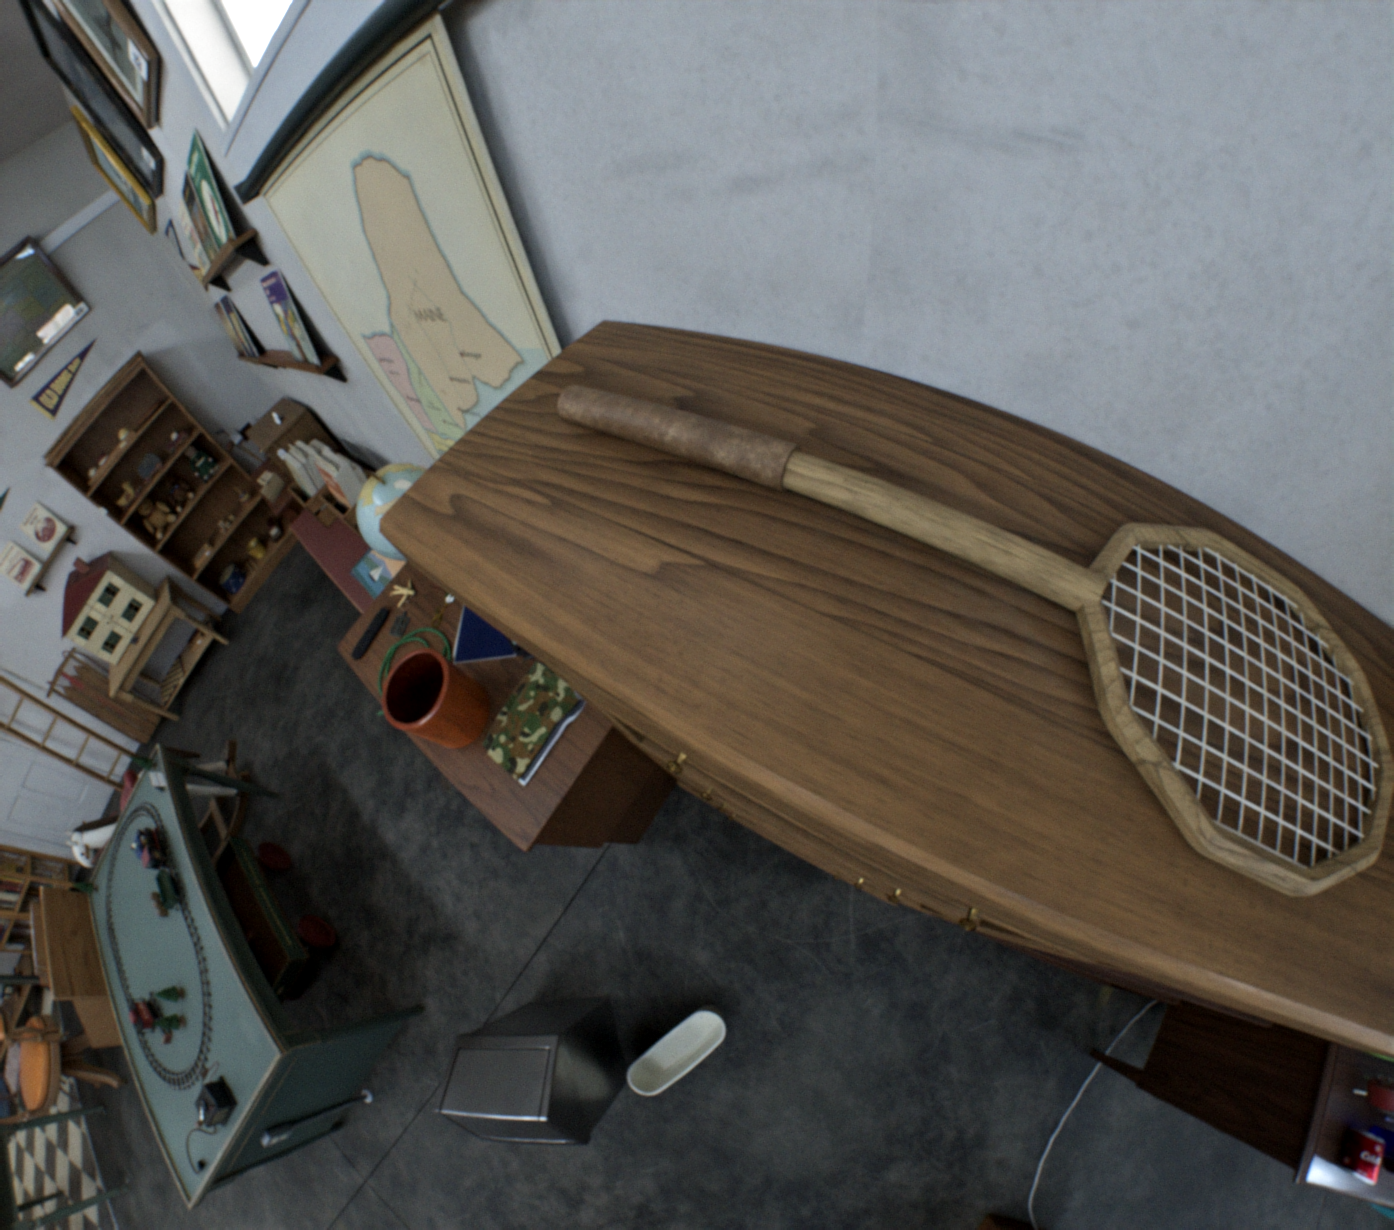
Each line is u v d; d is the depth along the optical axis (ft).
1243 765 0.450
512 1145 3.081
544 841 2.915
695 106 0.744
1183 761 0.493
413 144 1.027
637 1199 2.664
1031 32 0.322
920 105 0.543
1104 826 0.487
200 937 2.578
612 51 0.671
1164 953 0.358
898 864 0.590
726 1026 3.836
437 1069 3.635
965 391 1.017
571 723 3.104
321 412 5.776
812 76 0.587
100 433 4.722
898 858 0.556
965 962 3.751
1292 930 0.277
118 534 5.743
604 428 1.019
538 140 0.970
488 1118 2.127
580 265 1.344
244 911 4.196
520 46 0.702
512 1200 2.612
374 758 6.106
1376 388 0.277
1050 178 0.519
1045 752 0.566
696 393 1.126
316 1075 2.521
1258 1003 0.254
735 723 0.678
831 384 1.076
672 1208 2.575
